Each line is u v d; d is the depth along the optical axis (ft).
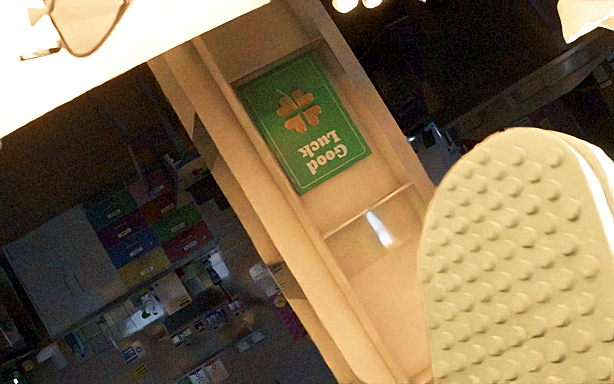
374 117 2.631
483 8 6.509
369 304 2.641
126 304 17.371
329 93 2.727
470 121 7.526
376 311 2.643
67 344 16.798
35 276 15.149
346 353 2.581
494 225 0.282
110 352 17.057
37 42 0.990
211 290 18.057
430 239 0.329
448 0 7.014
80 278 15.426
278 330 18.329
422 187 2.792
